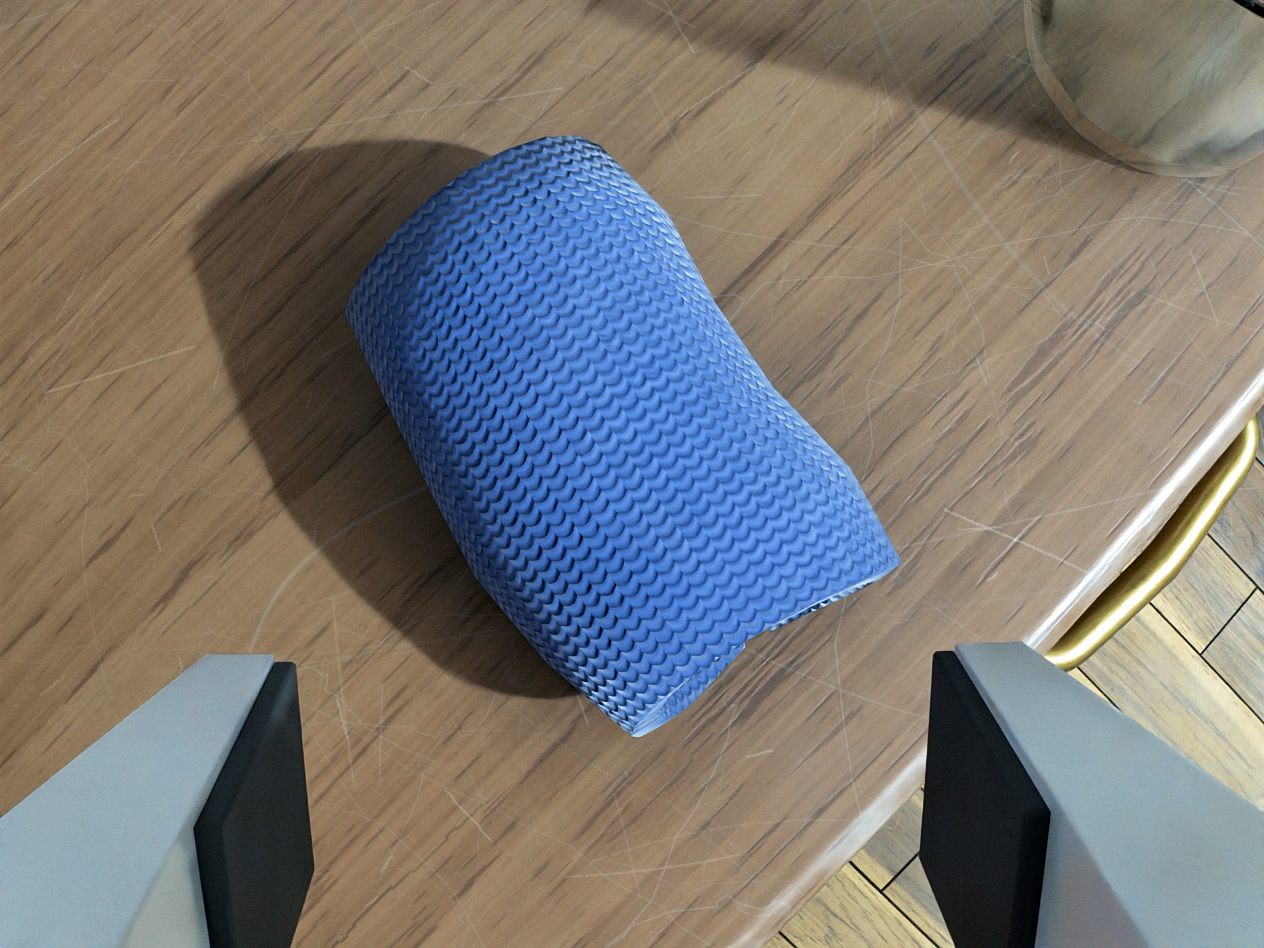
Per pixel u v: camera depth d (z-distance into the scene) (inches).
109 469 11.40
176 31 11.89
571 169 10.04
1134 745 4.44
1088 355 11.41
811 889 10.97
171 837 3.92
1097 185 11.59
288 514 11.34
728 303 11.50
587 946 10.87
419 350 9.80
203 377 11.49
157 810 4.07
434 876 10.96
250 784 4.50
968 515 11.26
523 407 9.47
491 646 11.18
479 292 9.63
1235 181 11.58
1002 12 11.80
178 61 11.85
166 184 11.71
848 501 9.82
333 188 11.67
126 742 4.52
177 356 11.51
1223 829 3.86
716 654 9.30
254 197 11.67
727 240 11.56
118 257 11.63
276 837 4.84
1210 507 14.74
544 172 9.96
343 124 11.74
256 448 11.41
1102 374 11.38
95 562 11.31
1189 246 11.51
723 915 10.89
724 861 10.95
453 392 9.67
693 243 11.57
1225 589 45.18
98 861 3.76
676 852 10.96
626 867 10.95
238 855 4.29
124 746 4.49
